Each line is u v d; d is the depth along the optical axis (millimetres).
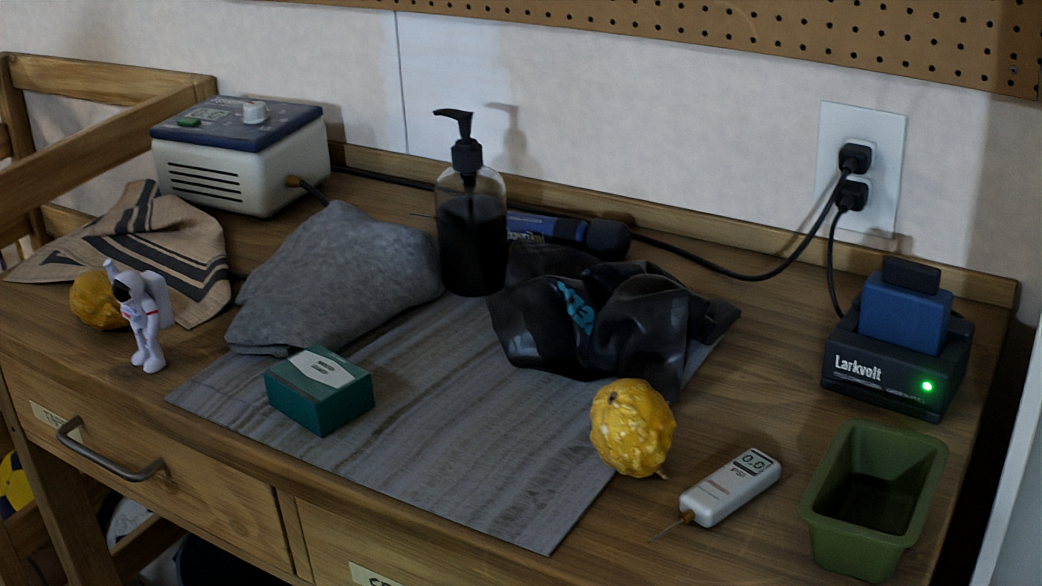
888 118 962
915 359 817
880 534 635
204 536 1003
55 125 1708
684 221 1127
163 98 1353
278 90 1376
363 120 1319
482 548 729
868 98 970
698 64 1049
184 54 1445
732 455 804
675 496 765
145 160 1603
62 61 1582
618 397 756
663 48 1061
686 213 1122
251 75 1390
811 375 893
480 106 1215
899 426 821
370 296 978
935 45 890
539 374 909
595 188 1183
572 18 1075
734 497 735
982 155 932
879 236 1021
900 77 943
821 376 872
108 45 1532
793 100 1012
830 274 941
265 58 1362
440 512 755
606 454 766
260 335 940
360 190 1284
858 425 739
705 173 1101
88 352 972
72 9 1544
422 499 769
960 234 978
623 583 688
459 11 1143
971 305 981
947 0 865
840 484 728
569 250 1038
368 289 984
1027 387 672
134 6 1459
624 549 718
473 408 869
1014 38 846
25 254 1969
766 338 949
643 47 1073
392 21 1225
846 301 1001
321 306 954
